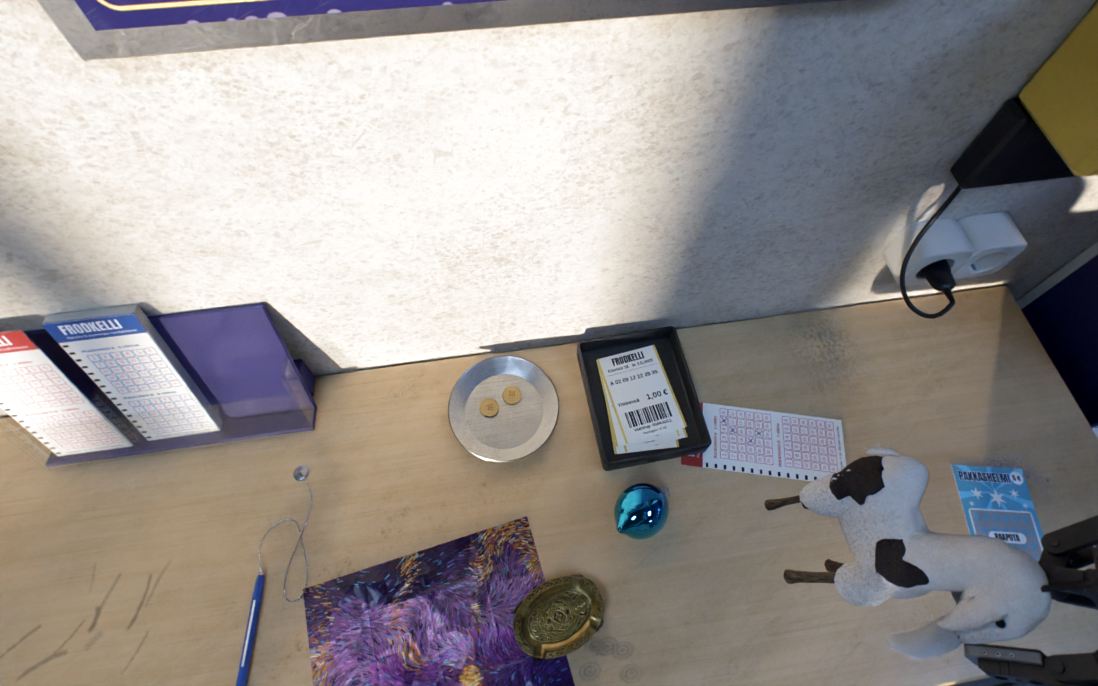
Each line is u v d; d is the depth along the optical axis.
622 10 0.381
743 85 0.468
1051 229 0.749
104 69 0.375
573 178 0.530
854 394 0.778
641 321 0.789
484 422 0.743
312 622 0.636
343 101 0.423
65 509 0.685
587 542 0.683
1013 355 0.811
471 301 0.680
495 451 0.721
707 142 0.517
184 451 0.720
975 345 0.817
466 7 0.363
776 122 0.509
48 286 0.544
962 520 0.705
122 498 0.692
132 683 0.607
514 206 0.550
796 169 0.568
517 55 0.413
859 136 0.541
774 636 0.642
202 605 0.642
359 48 0.390
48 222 0.477
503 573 0.664
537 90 0.441
